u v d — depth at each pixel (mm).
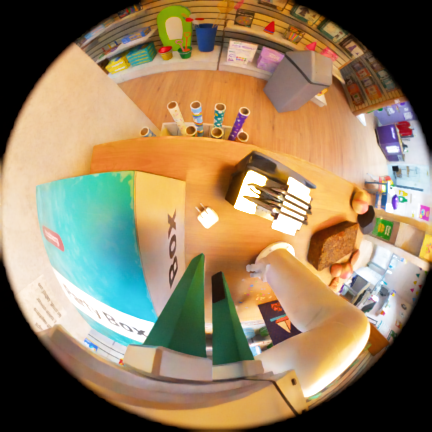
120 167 239
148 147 238
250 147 252
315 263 276
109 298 89
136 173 72
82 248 77
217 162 255
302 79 469
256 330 1188
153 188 104
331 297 105
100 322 105
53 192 61
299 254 312
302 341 58
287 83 626
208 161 253
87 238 75
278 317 267
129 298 89
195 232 279
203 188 263
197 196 265
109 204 72
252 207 155
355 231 255
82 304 95
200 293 60
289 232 131
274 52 505
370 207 256
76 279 84
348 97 879
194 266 84
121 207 74
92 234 75
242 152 254
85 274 82
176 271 200
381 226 331
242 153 254
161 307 111
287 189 118
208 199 268
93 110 168
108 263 81
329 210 295
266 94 963
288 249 293
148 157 242
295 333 190
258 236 291
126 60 492
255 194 153
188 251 286
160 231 128
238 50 568
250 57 680
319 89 512
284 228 129
